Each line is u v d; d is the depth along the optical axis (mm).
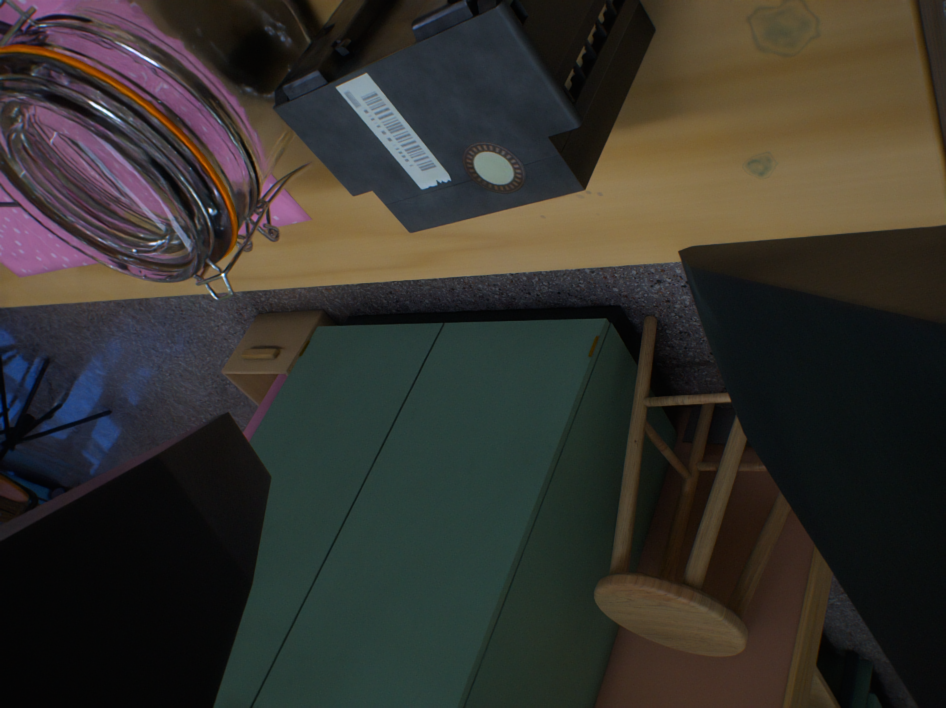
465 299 2151
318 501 1924
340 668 1605
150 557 81
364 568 1732
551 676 1666
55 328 3418
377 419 2002
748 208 313
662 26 267
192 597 85
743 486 1952
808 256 57
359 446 1973
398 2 251
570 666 1721
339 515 1863
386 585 1676
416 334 2134
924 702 58
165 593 82
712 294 70
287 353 2416
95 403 4018
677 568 1904
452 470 1784
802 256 58
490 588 1555
